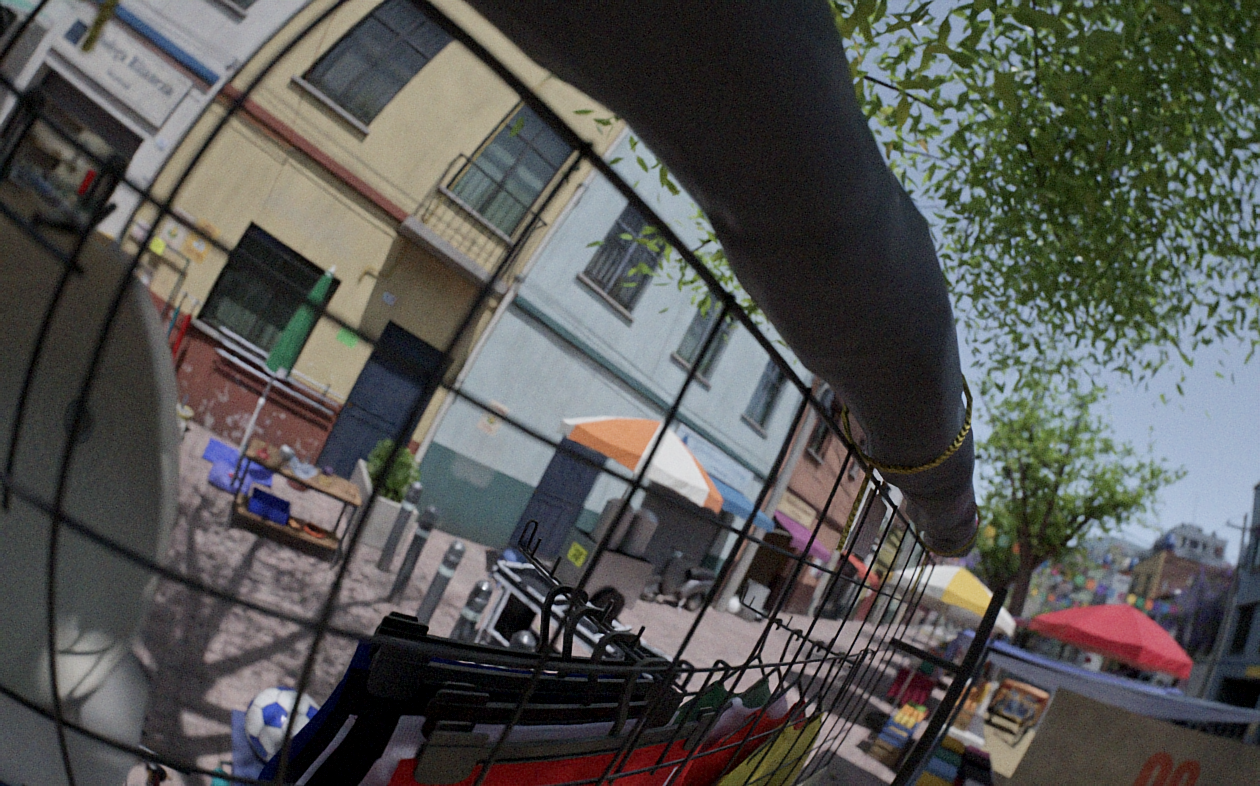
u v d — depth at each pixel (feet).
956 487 1.341
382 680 0.794
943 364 0.793
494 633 9.361
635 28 0.359
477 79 14.739
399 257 14.736
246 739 2.006
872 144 0.510
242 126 9.532
